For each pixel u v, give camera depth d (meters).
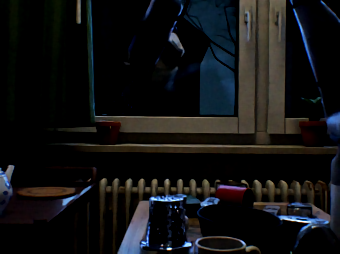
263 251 0.723
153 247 0.905
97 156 1.787
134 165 1.785
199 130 1.857
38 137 1.891
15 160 1.794
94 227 1.510
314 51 1.013
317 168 1.772
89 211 1.641
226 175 1.779
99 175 1.788
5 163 1.794
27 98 1.586
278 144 1.874
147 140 1.883
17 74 1.565
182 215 0.970
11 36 1.541
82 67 1.651
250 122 1.852
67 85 1.613
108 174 1.787
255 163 1.776
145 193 1.668
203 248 0.654
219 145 1.789
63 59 1.584
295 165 1.773
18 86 1.569
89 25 1.593
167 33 0.959
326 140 1.869
